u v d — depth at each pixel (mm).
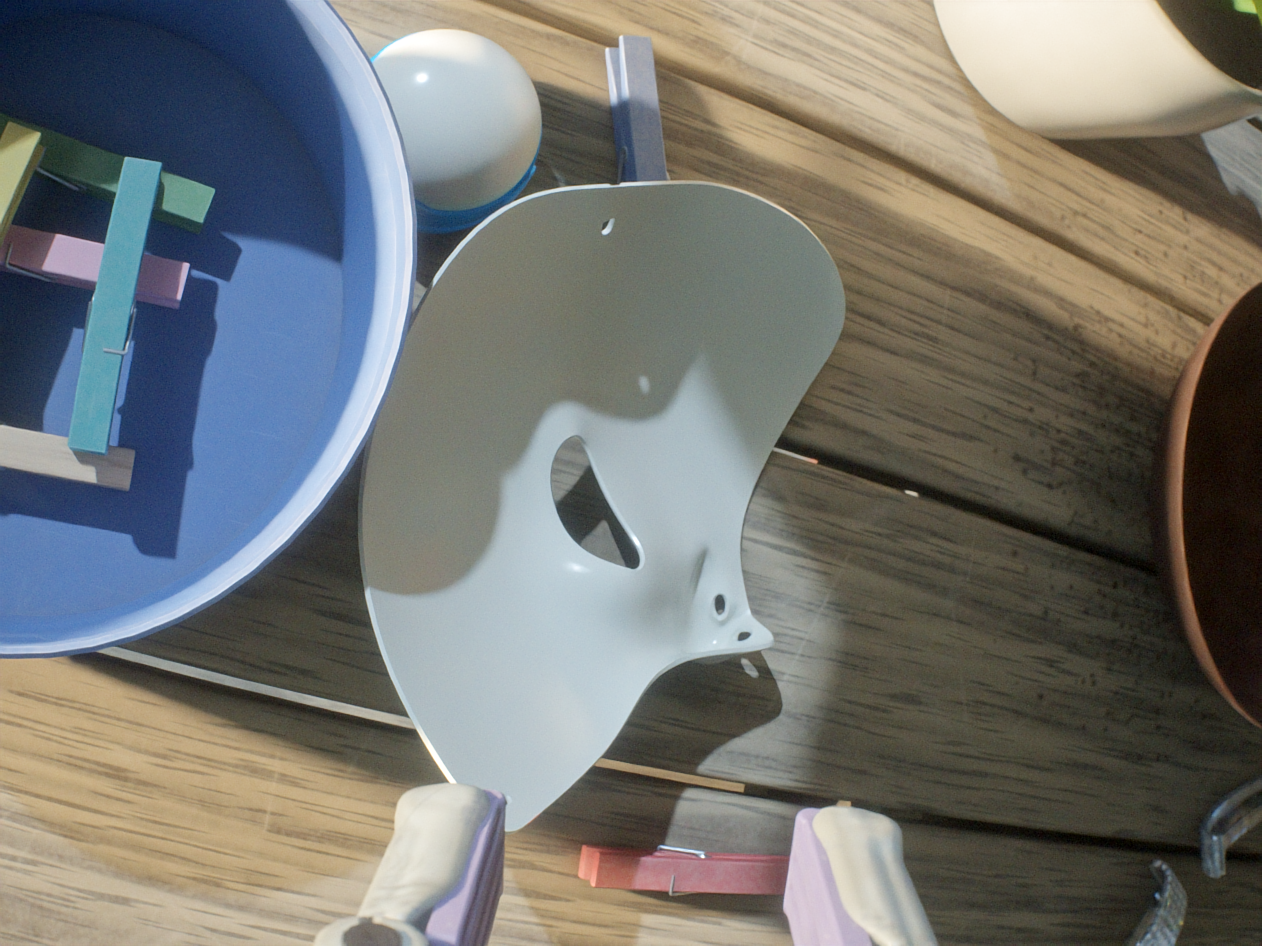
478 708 294
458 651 301
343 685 335
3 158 271
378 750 338
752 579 381
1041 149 432
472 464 316
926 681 405
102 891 307
